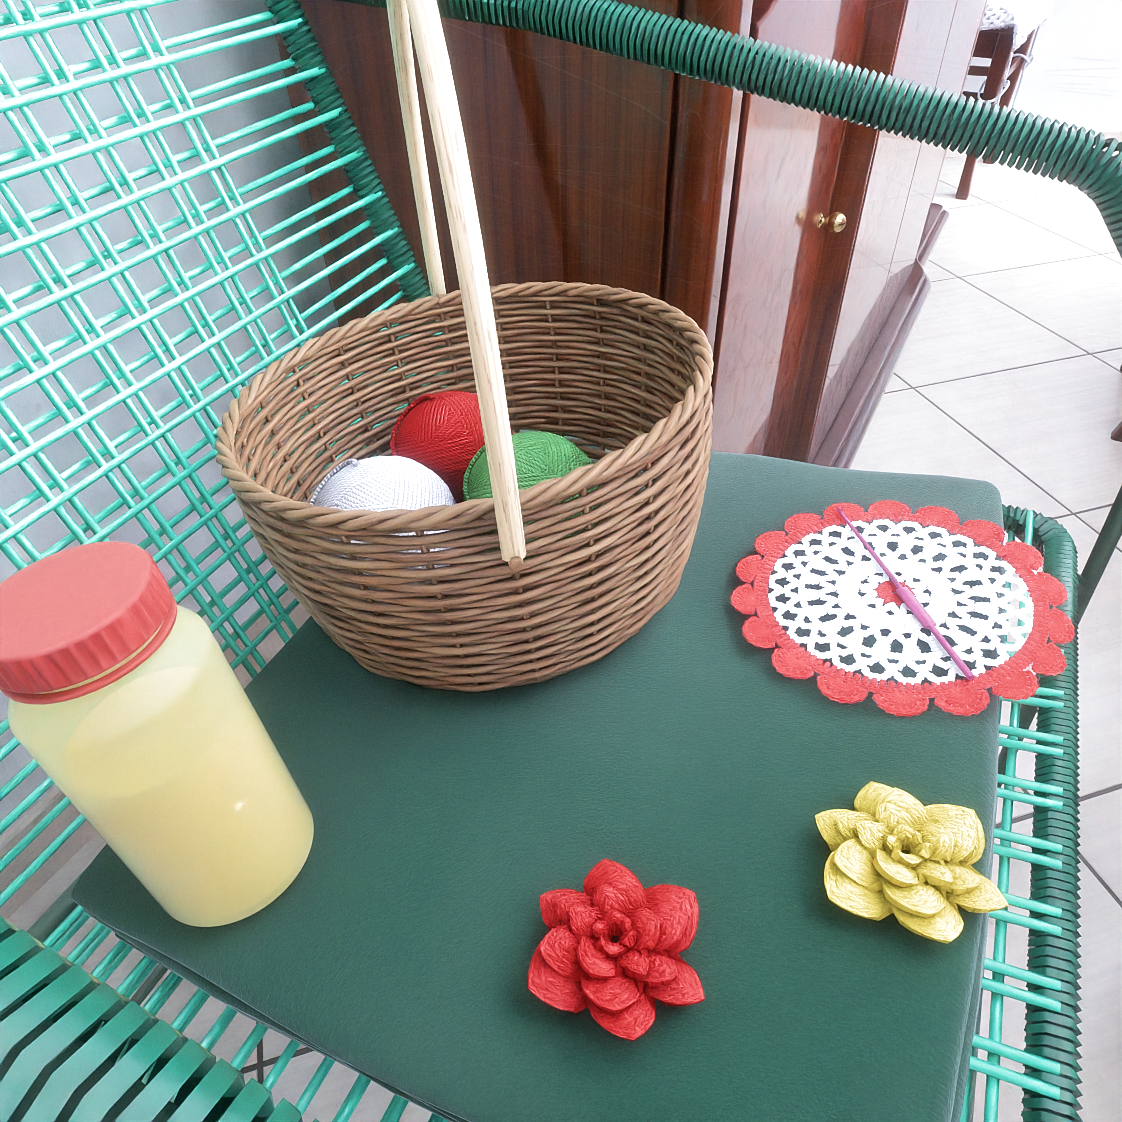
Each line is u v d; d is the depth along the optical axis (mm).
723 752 365
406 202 739
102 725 304
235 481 360
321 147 747
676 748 371
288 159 870
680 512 384
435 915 327
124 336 763
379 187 593
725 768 359
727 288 704
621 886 303
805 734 366
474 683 397
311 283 544
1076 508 1290
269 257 521
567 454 428
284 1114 94
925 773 339
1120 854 854
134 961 796
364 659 412
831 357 1135
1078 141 423
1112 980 761
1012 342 1712
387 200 598
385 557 332
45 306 406
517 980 301
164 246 457
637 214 641
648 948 284
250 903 322
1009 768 404
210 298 835
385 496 412
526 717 401
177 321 809
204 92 489
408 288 632
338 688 433
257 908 325
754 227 720
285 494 464
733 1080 264
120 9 434
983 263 2027
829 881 299
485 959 309
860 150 944
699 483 402
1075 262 2018
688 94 568
